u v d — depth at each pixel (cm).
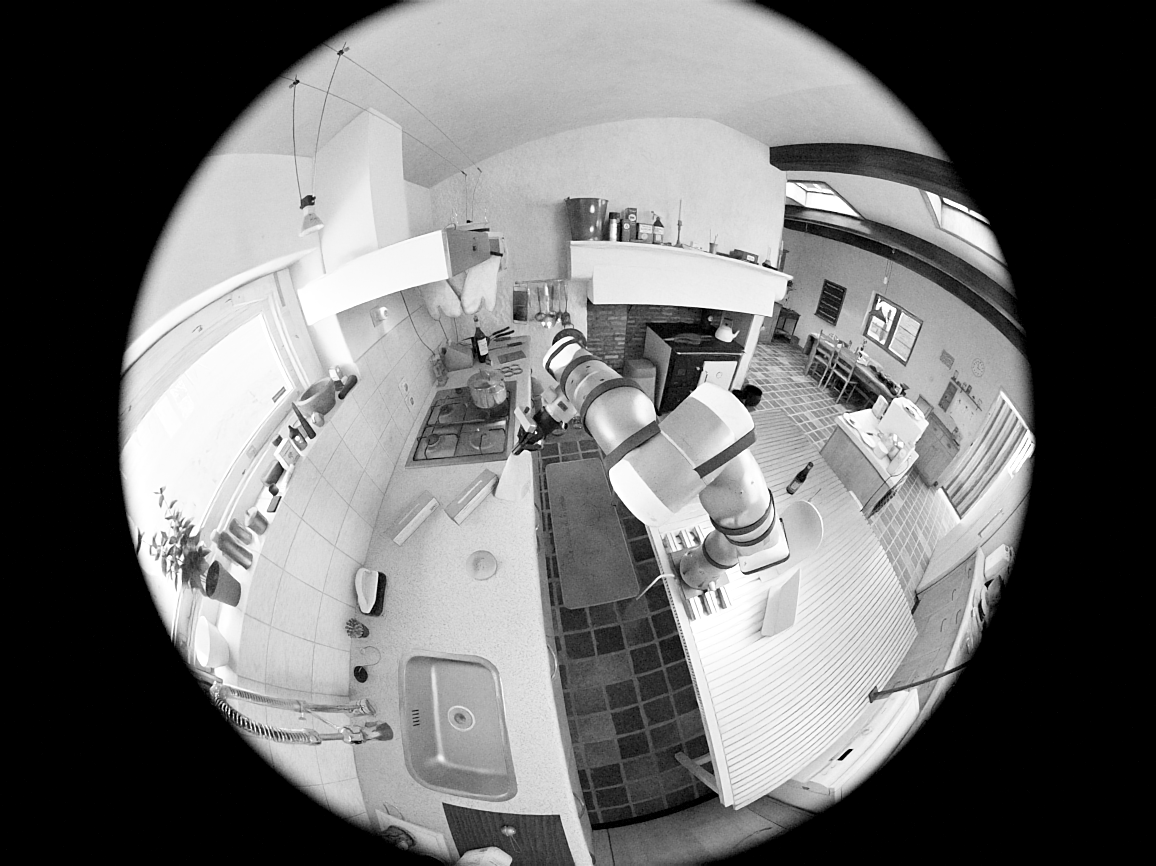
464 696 42.9
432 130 46.6
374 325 80.1
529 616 54.7
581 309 187.8
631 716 73.8
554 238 148.7
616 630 114.8
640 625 116.1
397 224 56.0
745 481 28.3
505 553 68.6
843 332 312.2
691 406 27.9
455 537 71.5
